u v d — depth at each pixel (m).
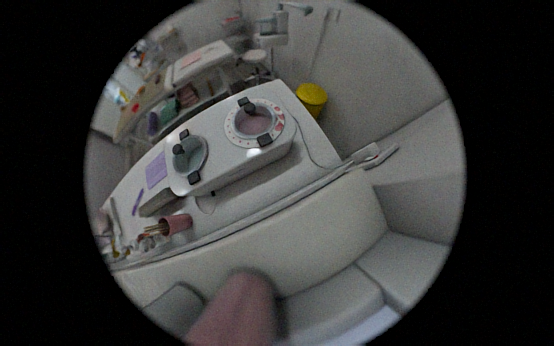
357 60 0.448
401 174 0.064
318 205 0.084
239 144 0.234
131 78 1.091
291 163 0.336
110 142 0.895
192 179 0.211
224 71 1.595
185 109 1.138
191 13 0.542
